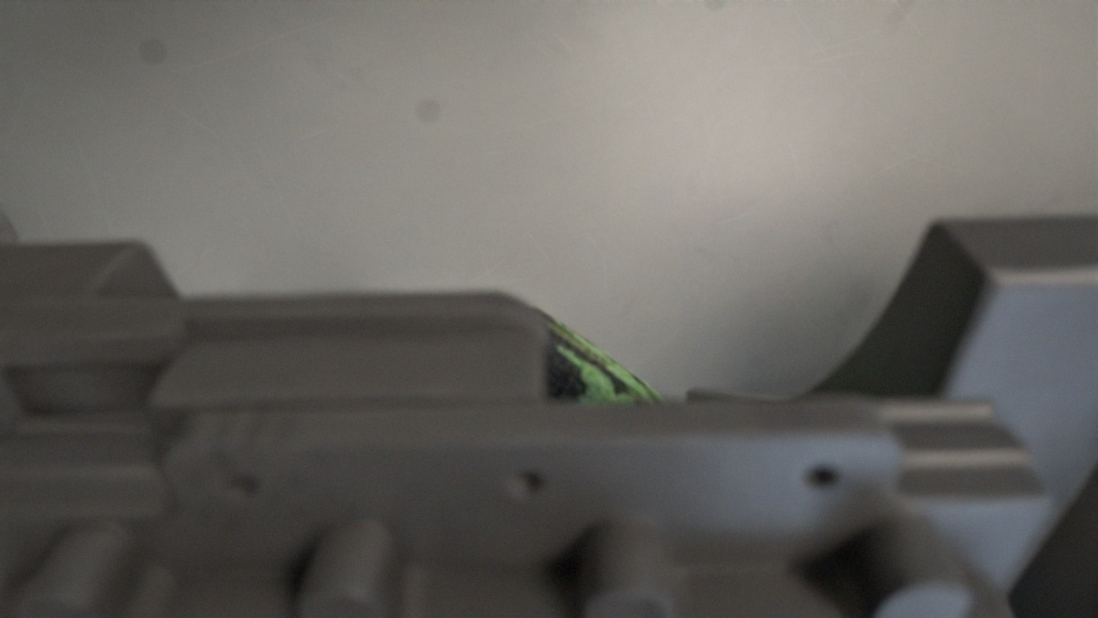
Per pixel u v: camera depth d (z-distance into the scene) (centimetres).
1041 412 6.9
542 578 5.4
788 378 28.6
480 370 5.3
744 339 28.3
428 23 26.0
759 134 27.5
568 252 27.3
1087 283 5.9
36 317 5.8
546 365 6.0
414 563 5.4
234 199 26.0
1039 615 19.1
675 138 27.3
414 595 5.3
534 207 27.0
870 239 28.4
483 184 26.8
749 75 27.3
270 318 5.7
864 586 5.0
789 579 5.4
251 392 5.2
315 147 26.1
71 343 5.6
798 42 27.3
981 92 28.2
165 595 5.4
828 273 28.3
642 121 27.1
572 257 27.4
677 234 27.6
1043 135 28.6
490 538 5.2
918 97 27.9
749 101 27.4
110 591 5.0
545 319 17.1
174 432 5.3
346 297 5.8
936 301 6.7
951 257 6.4
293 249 26.4
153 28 25.2
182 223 26.0
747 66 27.2
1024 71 28.2
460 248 26.9
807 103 27.6
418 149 26.4
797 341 28.5
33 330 5.6
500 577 5.5
